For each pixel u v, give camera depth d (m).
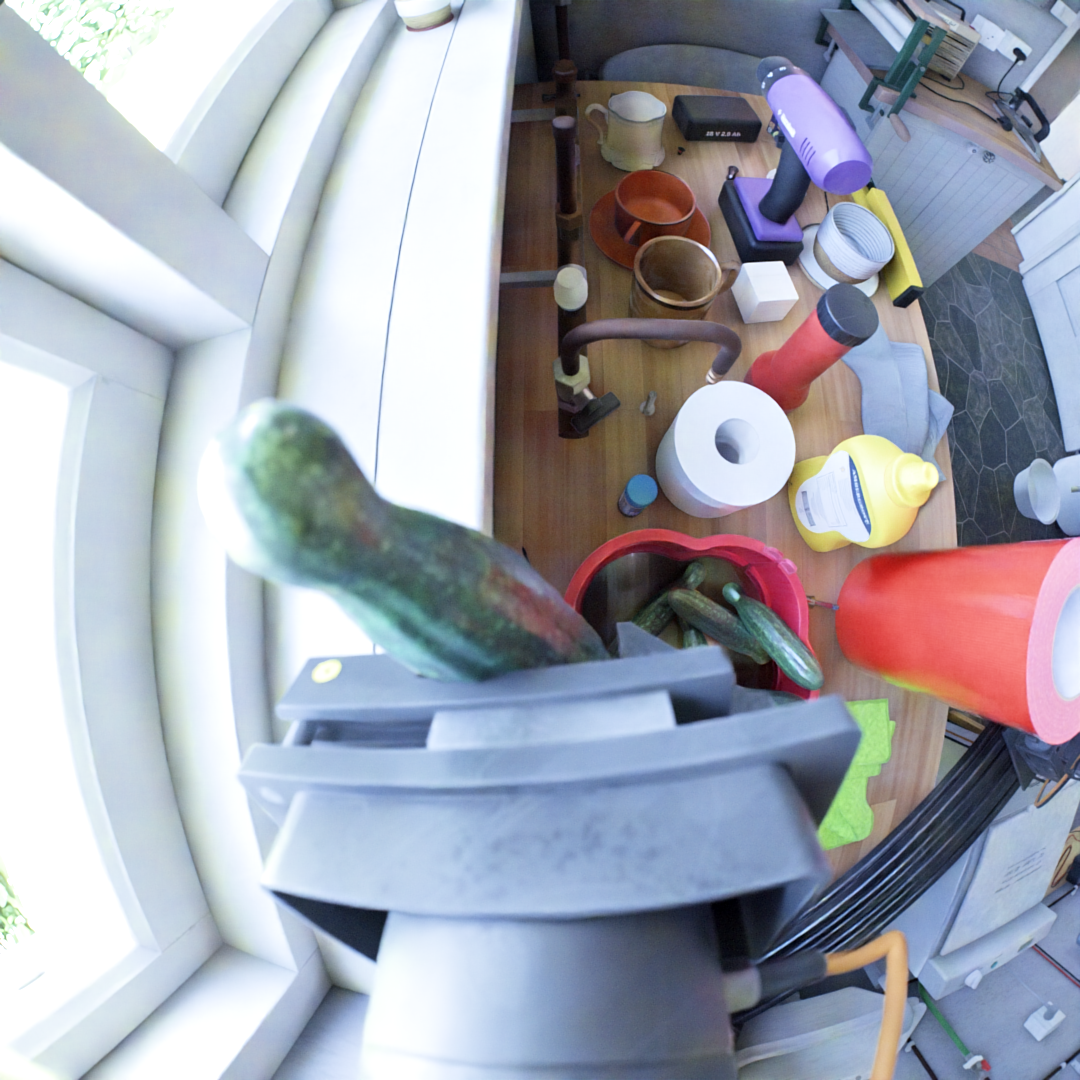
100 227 0.079
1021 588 0.196
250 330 0.172
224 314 0.156
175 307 0.140
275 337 0.191
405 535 0.059
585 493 0.460
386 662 0.087
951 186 0.692
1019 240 1.233
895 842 0.398
